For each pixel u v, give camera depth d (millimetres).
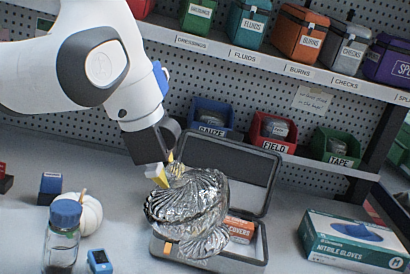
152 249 866
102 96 507
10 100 529
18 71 501
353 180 1293
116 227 934
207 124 1144
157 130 622
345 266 1026
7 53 521
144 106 593
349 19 1050
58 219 698
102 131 1260
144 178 1159
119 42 525
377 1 1156
